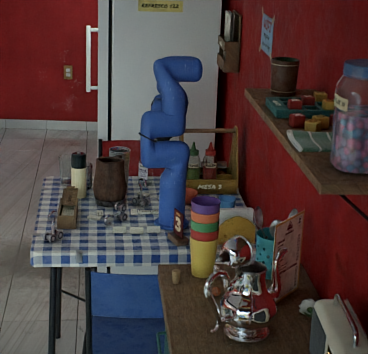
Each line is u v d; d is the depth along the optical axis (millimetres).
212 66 3698
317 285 2204
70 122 6881
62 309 3856
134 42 3627
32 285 4085
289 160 2533
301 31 2389
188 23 3625
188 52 3667
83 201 3143
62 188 3277
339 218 2005
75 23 6623
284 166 2601
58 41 6665
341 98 1471
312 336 1816
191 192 3204
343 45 1978
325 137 1710
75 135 6761
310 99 1932
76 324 3724
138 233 2853
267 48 2861
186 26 3629
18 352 3472
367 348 1617
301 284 2240
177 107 2799
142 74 3677
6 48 6670
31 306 3872
